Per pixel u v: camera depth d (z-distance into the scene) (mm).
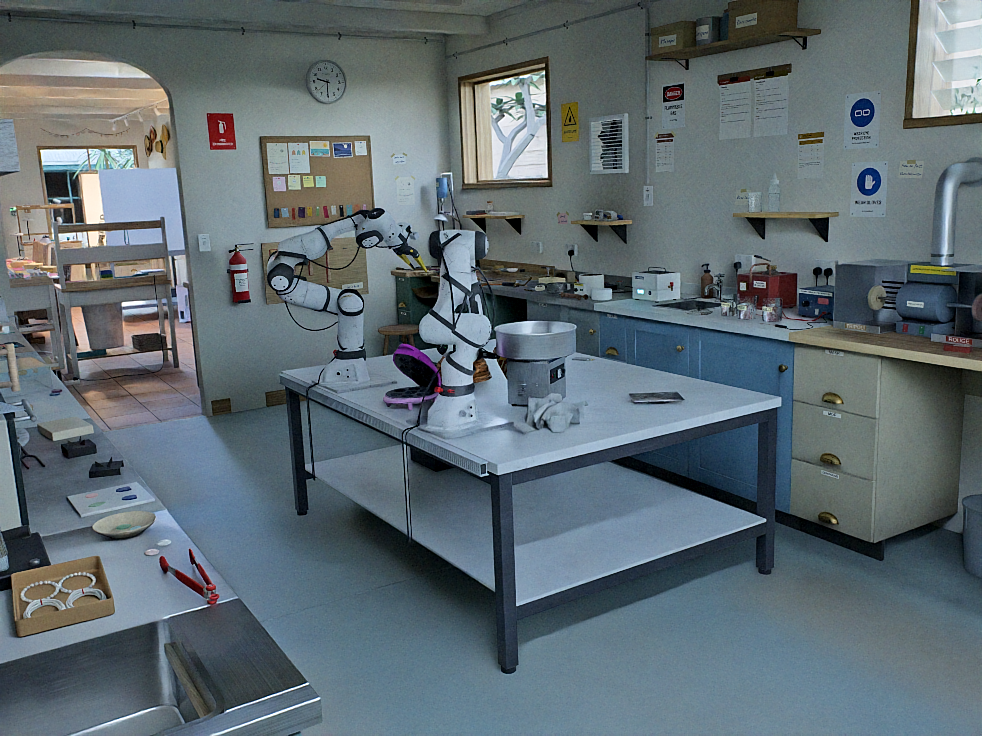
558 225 6089
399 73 6855
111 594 1499
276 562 3905
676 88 4995
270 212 6481
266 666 1311
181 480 5065
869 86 4012
